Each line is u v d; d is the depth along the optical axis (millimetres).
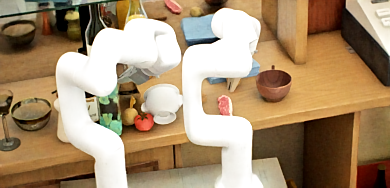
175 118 2527
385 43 2651
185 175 2482
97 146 2167
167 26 2246
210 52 2110
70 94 2168
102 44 2048
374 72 2730
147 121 2495
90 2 2605
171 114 2518
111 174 2198
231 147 2210
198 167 2512
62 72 2113
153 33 2179
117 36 2057
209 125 2201
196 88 2155
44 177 2490
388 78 2637
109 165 2180
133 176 2489
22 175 2468
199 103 2189
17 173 2460
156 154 2547
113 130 2470
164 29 2231
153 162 2552
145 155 2539
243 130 2192
